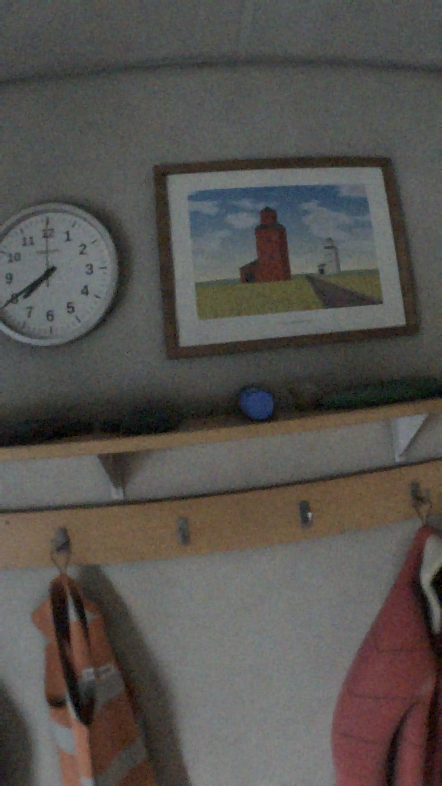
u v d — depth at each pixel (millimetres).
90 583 905
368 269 1043
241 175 1023
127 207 991
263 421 729
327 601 971
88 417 939
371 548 996
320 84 1085
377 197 1064
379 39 1009
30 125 975
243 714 918
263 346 984
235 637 935
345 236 1043
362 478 987
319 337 1002
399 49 1050
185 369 977
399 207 1080
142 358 967
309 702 941
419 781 776
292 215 1030
